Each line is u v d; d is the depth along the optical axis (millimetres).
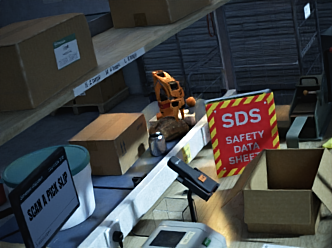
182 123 2530
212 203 2001
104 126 2374
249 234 1761
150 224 1944
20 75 1082
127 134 2309
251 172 1811
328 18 5298
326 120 2480
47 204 1259
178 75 6282
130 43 1541
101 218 1947
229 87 2853
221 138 2123
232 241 1743
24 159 2045
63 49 1214
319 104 2351
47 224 1251
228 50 2774
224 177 2178
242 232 1780
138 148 2394
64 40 1219
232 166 2165
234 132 2116
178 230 1549
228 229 1815
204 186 1599
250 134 2120
